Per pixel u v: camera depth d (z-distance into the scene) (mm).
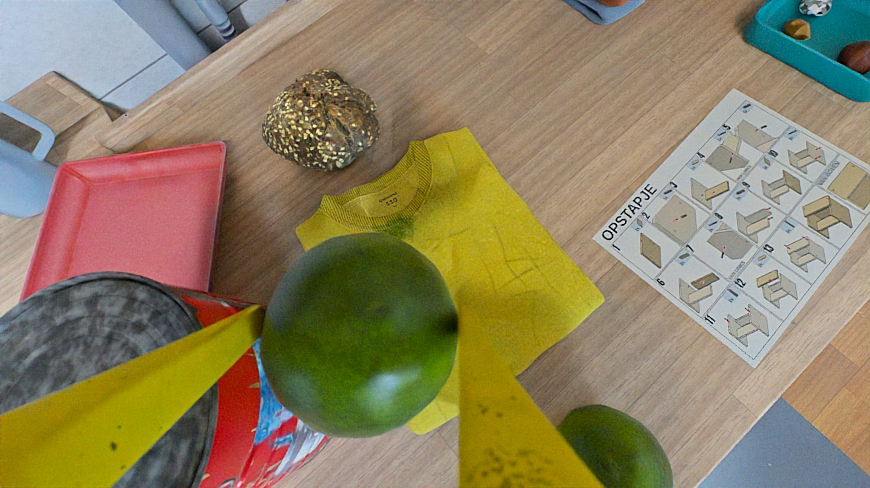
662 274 294
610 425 213
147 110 374
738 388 264
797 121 323
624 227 309
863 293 275
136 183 370
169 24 372
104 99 426
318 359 97
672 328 281
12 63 353
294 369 99
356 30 415
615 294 294
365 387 98
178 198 358
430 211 303
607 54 368
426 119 366
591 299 269
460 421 64
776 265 287
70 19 358
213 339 103
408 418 112
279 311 105
